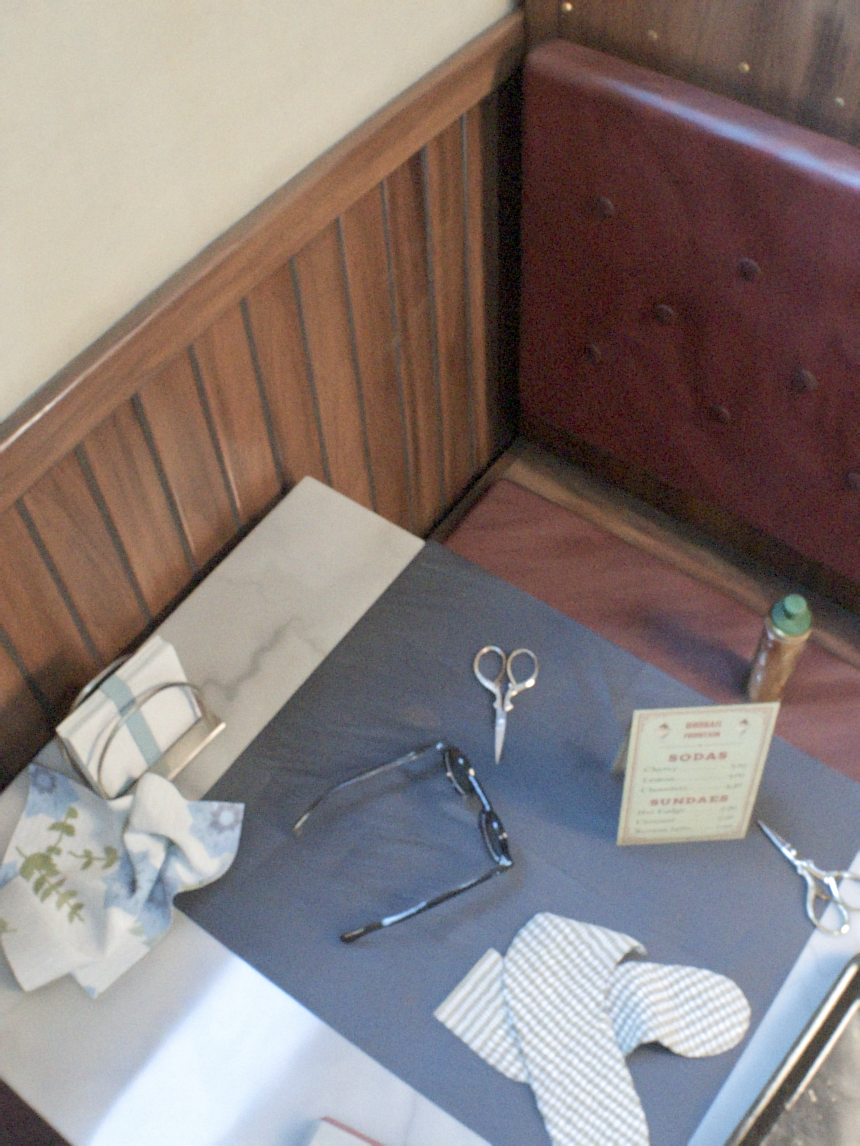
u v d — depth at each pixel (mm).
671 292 1167
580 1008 862
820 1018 829
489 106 1172
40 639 986
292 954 911
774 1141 805
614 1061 840
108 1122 840
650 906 917
